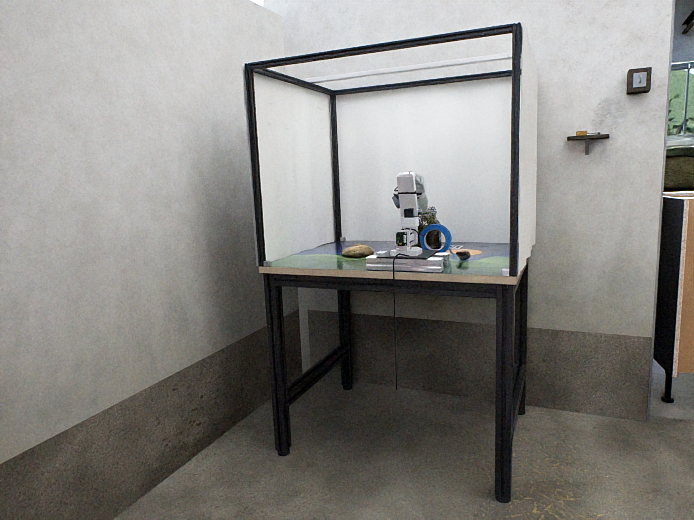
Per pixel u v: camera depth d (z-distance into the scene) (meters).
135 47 1.569
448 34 1.376
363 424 2.070
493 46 1.996
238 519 1.522
